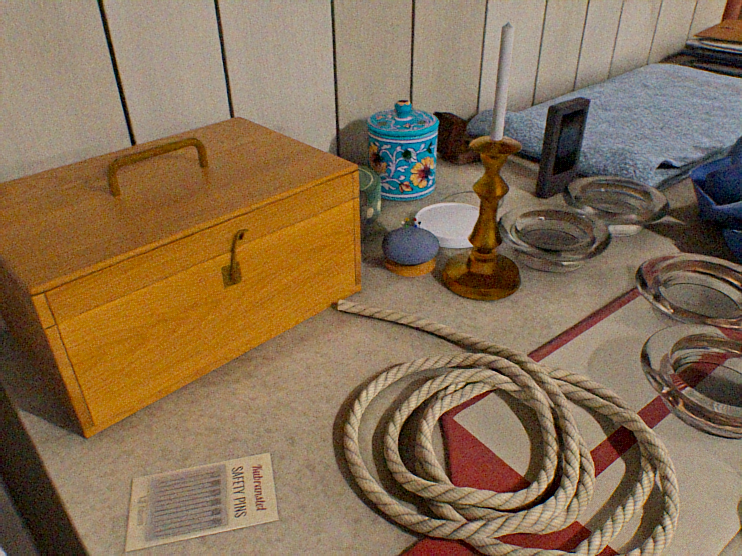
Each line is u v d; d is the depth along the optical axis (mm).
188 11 690
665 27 1407
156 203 528
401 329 615
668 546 410
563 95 1205
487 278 660
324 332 613
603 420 506
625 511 421
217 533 427
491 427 501
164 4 670
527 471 464
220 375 563
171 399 538
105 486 462
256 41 759
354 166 590
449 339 601
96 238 478
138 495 453
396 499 448
